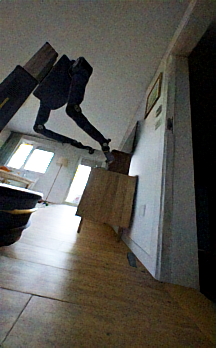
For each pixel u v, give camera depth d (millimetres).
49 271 393
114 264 545
